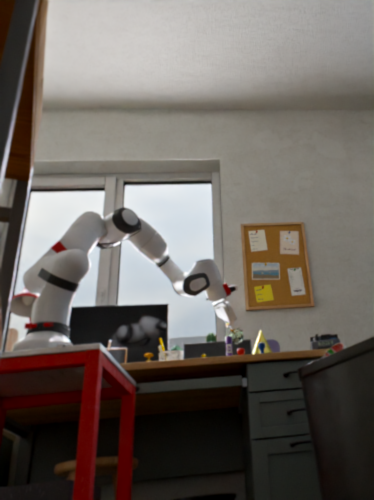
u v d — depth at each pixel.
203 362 2.006
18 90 0.634
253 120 3.491
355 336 2.839
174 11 2.819
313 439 1.274
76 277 1.739
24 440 2.315
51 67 3.050
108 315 2.538
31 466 2.287
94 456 1.347
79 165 3.203
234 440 2.445
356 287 2.984
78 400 1.782
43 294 1.701
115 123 3.332
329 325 2.850
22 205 1.032
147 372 2.008
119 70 3.124
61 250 1.850
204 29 2.940
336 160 3.415
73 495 1.282
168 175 3.345
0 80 0.626
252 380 2.012
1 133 0.593
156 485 2.368
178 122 3.401
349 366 1.234
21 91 0.855
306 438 1.934
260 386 2.005
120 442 1.723
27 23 0.683
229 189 3.198
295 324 2.828
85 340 2.460
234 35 2.998
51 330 1.638
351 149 3.477
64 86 3.184
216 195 3.317
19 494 1.346
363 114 3.645
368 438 1.149
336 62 3.259
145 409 2.217
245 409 2.186
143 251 2.147
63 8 2.731
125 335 2.507
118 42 2.951
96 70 3.105
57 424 2.381
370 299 2.958
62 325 1.679
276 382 2.020
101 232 1.985
